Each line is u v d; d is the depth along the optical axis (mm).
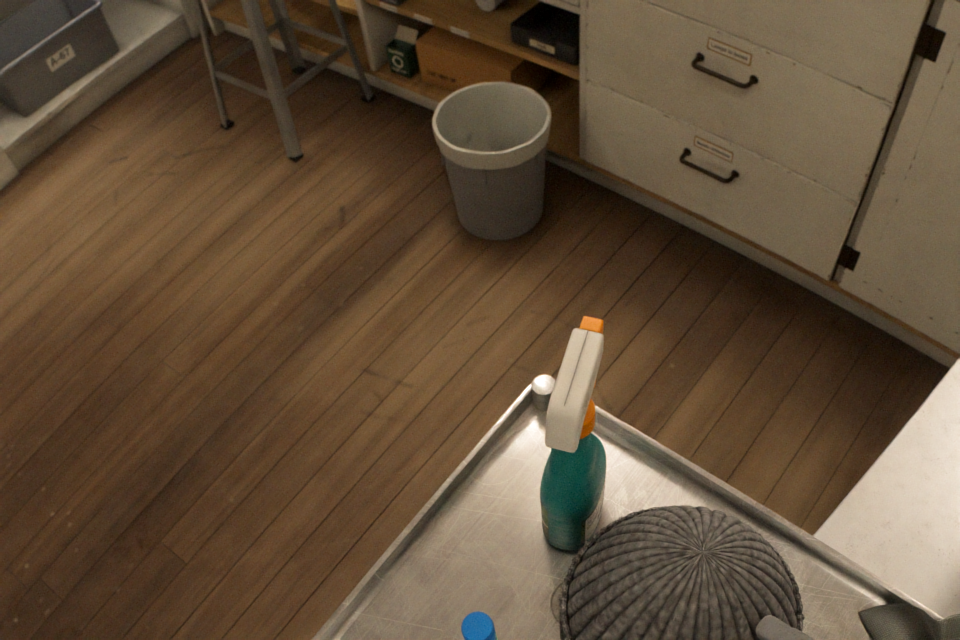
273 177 2095
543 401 822
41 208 2100
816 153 1516
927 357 1814
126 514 1691
